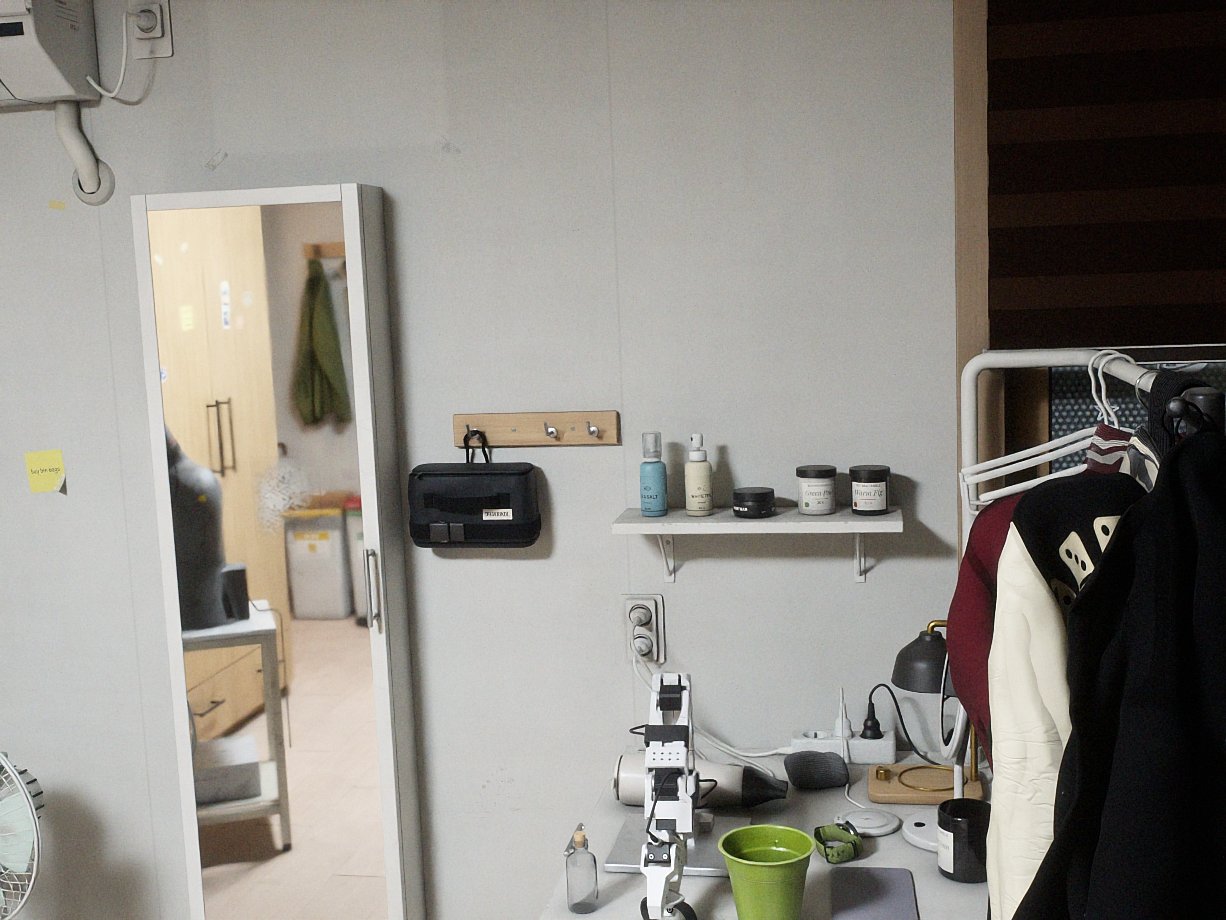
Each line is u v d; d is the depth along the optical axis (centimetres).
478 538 238.2
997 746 143.1
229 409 239.0
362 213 232.1
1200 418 132.4
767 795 209.6
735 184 231.1
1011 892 142.0
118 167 249.7
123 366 254.7
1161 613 129.4
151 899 268.6
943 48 222.5
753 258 232.2
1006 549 144.6
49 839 270.8
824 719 240.6
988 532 171.2
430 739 254.0
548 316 239.6
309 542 239.7
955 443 230.4
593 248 236.6
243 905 251.4
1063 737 140.3
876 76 224.8
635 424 239.5
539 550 245.5
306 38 240.5
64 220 252.9
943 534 232.8
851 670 238.6
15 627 265.8
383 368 240.5
